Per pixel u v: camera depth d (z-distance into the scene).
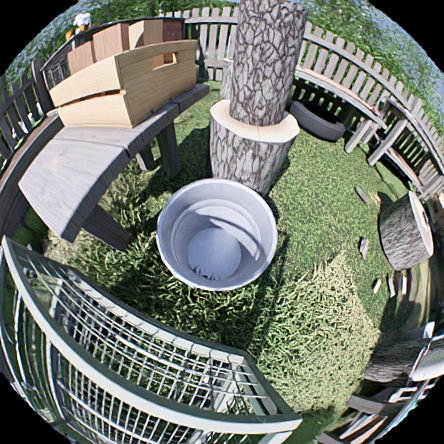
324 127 1.027
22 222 0.427
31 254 0.143
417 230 0.445
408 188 1.139
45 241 0.532
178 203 0.440
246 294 0.548
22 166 0.331
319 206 0.832
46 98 0.443
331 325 0.550
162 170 0.834
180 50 0.218
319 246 0.722
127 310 0.248
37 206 0.165
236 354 0.232
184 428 0.219
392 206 0.721
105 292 0.275
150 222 0.695
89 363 0.060
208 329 0.461
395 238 0.626
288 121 0.425
